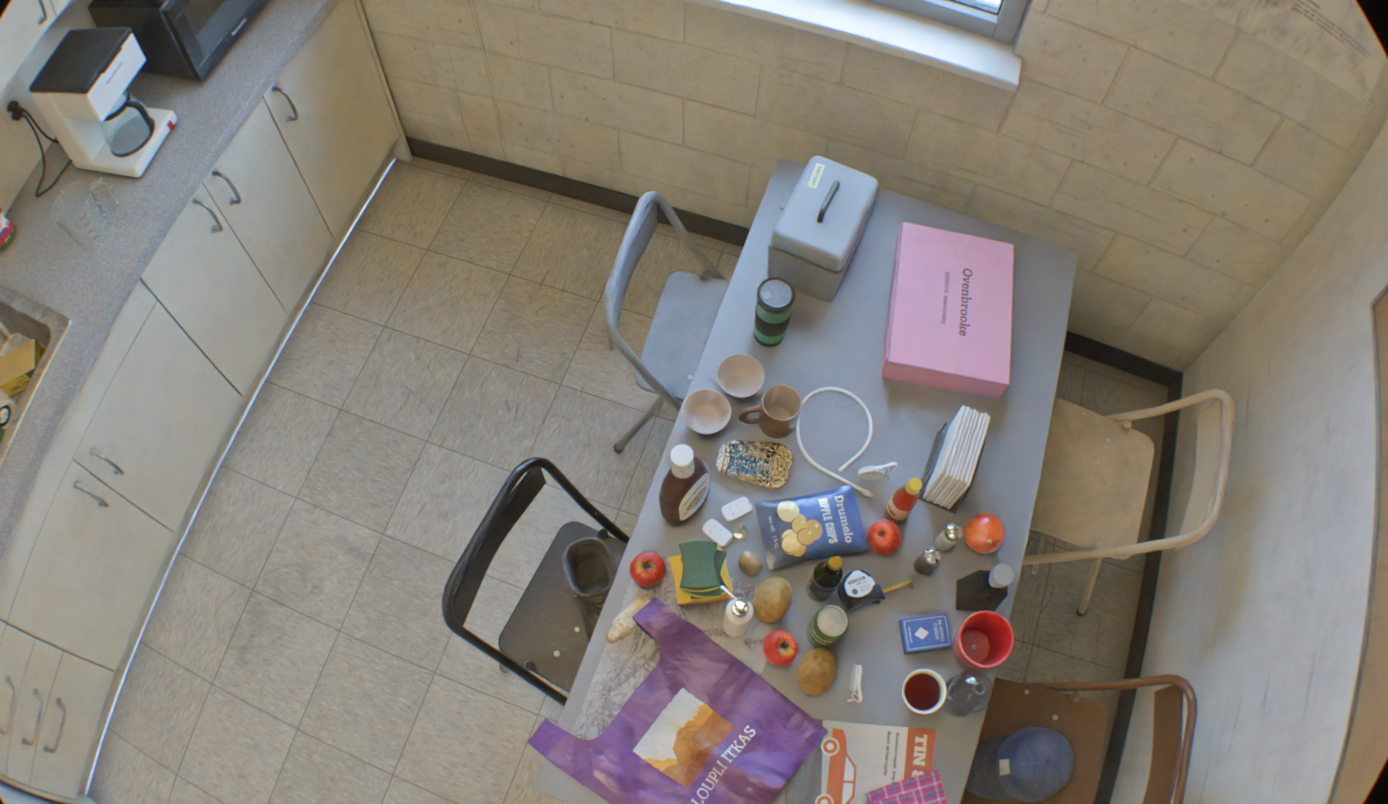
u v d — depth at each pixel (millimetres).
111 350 1945
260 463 2668
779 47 2174
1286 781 1360
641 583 1735
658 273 2940
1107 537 2103
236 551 2551
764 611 1698
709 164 2676
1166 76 1788
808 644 1728
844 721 1666
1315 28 1444
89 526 2013
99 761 2257
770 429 1867
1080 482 2163
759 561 1754
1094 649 2434
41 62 1898
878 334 2005
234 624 2459
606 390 2769
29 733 1823
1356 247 1673
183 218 2069
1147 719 2144
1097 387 2776
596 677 1699
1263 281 2191
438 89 2770
